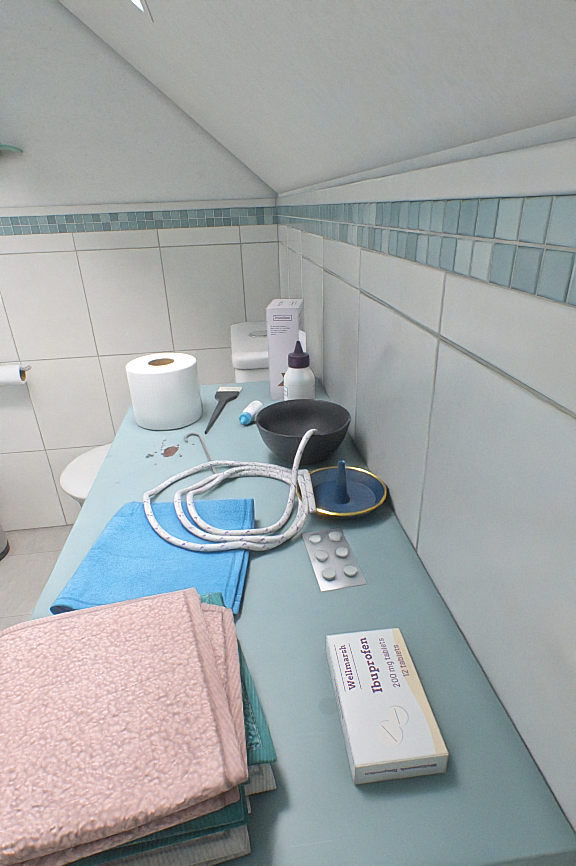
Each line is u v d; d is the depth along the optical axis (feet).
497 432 1.027
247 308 5.257
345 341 2.355
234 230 4.906
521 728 1.032
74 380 5.362
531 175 0.833
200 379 5.538
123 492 1.984
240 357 3.568
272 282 5.172
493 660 1.130
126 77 4.284
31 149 4.424
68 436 5.635
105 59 4.212
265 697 1.133
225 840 0.842
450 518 1.304
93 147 4.477
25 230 4.675
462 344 1.151
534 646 0.957
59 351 5.206
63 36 4.111
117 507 1.885
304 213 3.223
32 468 5.751
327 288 2.681
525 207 0.868
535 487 0.909
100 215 4.703
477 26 0.746
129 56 3.843
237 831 0.852
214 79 2.379
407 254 1.451
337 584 1.458
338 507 1.809
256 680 1.174
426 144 1.261
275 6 1.189
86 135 4.430
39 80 4.218
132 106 4.380
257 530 1.638
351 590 1.436
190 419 2.567
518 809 0.907
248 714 0.979
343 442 2.330
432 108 1.071
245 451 2.280
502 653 1.086
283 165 3.127
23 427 5.520
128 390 5.487
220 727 0.865
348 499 1.840
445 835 0.874
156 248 4.889
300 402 2.344
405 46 0.935
